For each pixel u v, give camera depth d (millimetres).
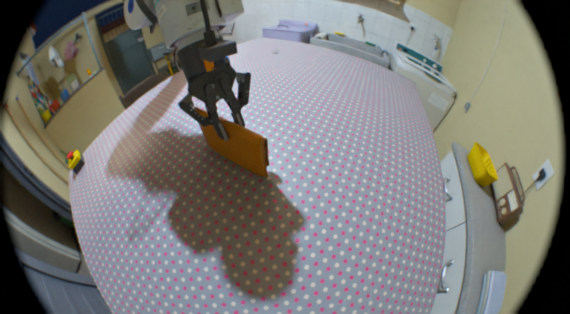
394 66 1061
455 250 252
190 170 346
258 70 683
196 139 407
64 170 582
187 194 308
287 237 267
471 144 560
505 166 209
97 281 121
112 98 1243
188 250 236
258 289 206
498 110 304
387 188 329
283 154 384
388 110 534
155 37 2313
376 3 1012
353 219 287
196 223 271
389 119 497
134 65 2238
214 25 156
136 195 289
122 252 197
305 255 247
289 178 344
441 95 848
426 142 437
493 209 224
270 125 445
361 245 253
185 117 467
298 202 311
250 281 214
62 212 371
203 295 187
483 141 443
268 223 283
